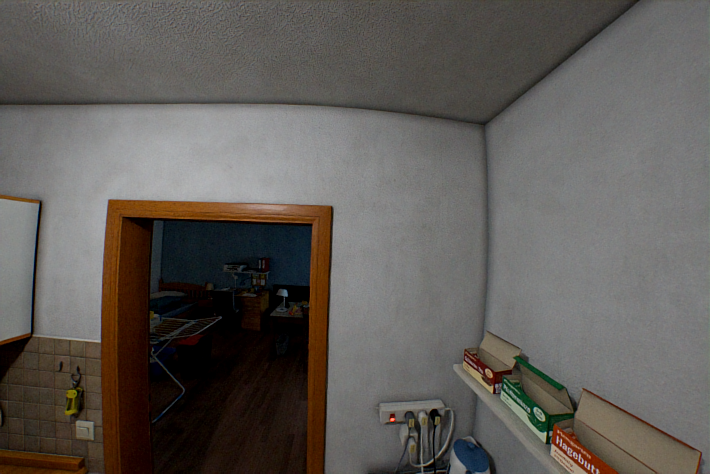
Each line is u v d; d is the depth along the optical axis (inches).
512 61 19.26
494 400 17.97
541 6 14.00
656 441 9.18
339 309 28.65
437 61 20.43
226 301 134.96
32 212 24.85
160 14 15.64
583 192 17.11
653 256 12.32
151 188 27.35
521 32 16.22
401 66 21.55
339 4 15.35
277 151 28.85
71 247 26.12
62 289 25.79
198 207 27.21
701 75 10.14
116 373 25.62
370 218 29.41
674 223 11.38
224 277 166.69
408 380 28.94
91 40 17.45
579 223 17.43
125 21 15.97
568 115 18.30
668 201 11.67
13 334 23.04
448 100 26.48
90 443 24.97
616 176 14.58
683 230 10.98
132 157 27.28
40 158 26.17
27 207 24.31
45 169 26.18
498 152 28.45
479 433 27.97
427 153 30.39
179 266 164.13
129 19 15.84
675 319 11.08
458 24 16.28
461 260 30.14
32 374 24.72
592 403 12.20
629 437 10.10
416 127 30.44
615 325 14.19
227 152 28.34
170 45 18.67
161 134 27.71
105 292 25.75
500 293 27.32
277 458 54.55
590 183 16.52
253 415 69.85
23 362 24.74
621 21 13.71
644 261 12.78
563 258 18.84
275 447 58.04
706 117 10.04
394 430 28.50
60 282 25.80
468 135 31.03
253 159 28.57
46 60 19.24
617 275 14.34
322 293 28.00
